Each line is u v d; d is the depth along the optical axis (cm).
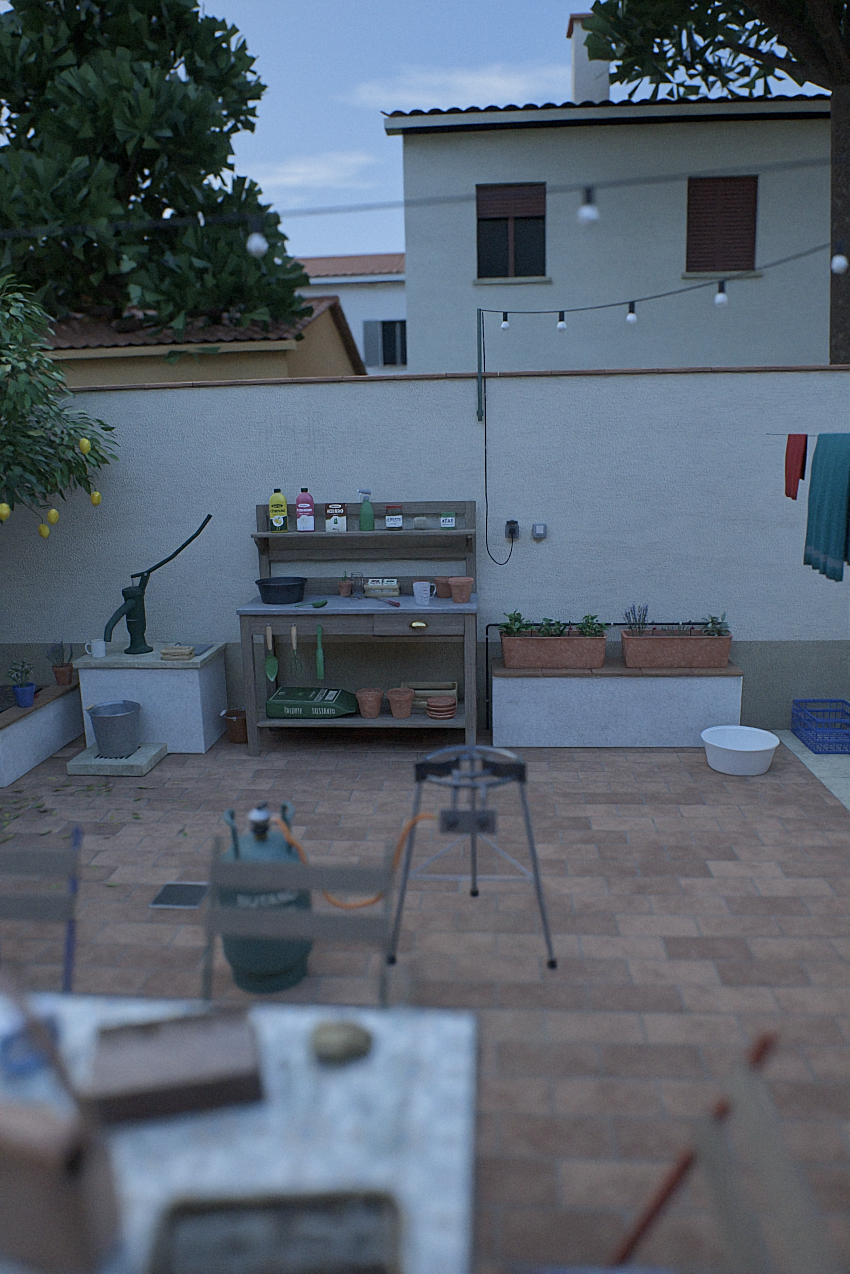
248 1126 122.7
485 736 516.9
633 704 485.6
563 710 489.6
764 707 514.0
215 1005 150.8
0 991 95.0
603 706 487.2
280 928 183.9
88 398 509.5
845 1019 252.4
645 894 329.7
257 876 187.1
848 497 367.3
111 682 492.0
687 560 500.0
